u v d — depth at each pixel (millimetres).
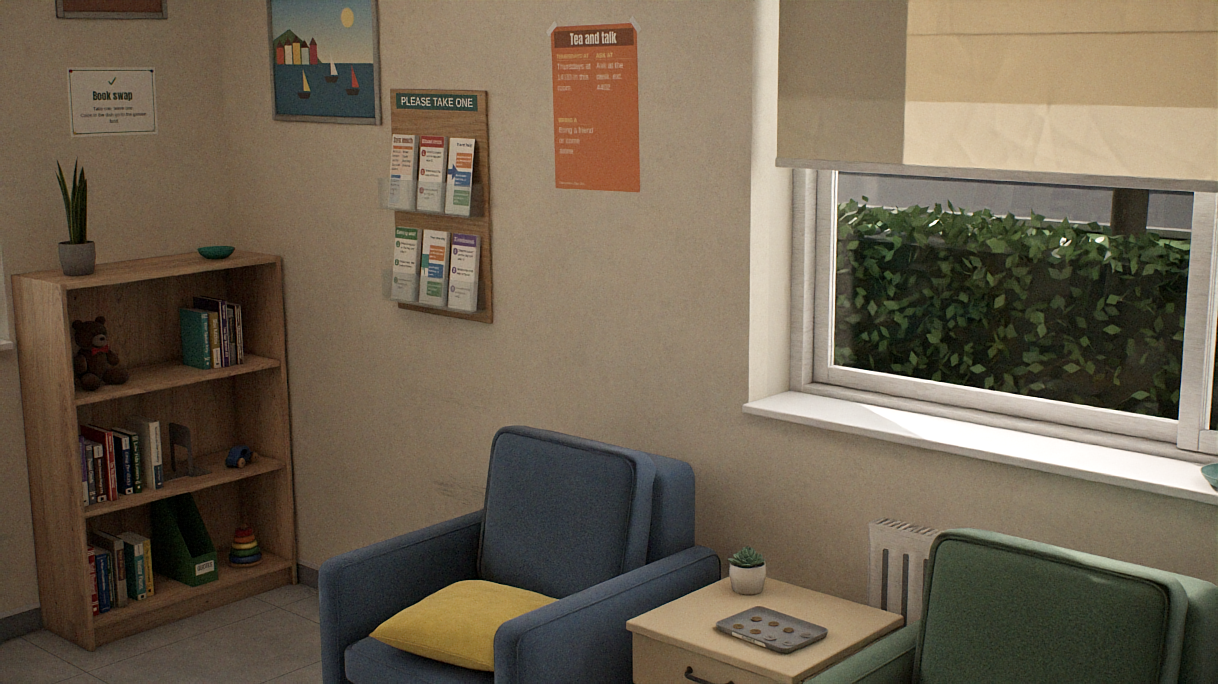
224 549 5122
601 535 3477
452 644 3247
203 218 4929
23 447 4561
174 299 4864
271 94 4726
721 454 3718
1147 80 2914
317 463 4884
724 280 3628
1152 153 2929
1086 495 3075
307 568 4999
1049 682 2738
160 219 4811
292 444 4963
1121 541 3039
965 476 3260
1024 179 3113
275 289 4828
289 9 4606
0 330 4514
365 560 3529
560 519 3562
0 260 4444
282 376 4878
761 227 3583
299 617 4740
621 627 3303
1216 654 2735
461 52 4128
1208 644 2695
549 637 3132
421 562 3648
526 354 4137
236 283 4973
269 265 4831
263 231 4889
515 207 4078
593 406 3993
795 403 3615
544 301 4058
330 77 4522
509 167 4070
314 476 4907
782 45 3475
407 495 4591
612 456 3495
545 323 4068
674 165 3678
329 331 4731
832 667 2893
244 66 4821
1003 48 3106
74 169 4418
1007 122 3125
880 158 3344
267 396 4952
